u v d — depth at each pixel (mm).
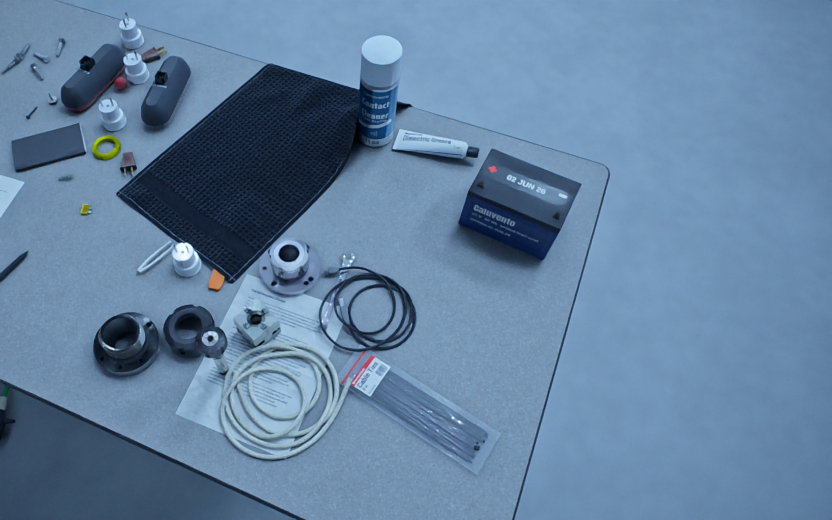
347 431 941
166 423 956
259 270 1073
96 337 1006
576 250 1071
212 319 1008
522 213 997
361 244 1090
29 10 1395
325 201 1134
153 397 975
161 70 1228
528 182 1023
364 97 1091
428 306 1031
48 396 982
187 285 1064
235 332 1021
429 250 1080
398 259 1074
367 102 1094
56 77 1298
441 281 1052
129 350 963
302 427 946
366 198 1134
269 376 984
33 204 1152
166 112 1205
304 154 1182
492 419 942
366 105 1102
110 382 989
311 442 929
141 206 1138
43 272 1085
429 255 1076
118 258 1093
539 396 956
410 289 1047
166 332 990
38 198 1158
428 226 1103
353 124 1211
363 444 931
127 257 1093
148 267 1075
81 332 1030
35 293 1066
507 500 888
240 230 1101
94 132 1227
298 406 961
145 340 997
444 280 1053
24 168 1184
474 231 1095
